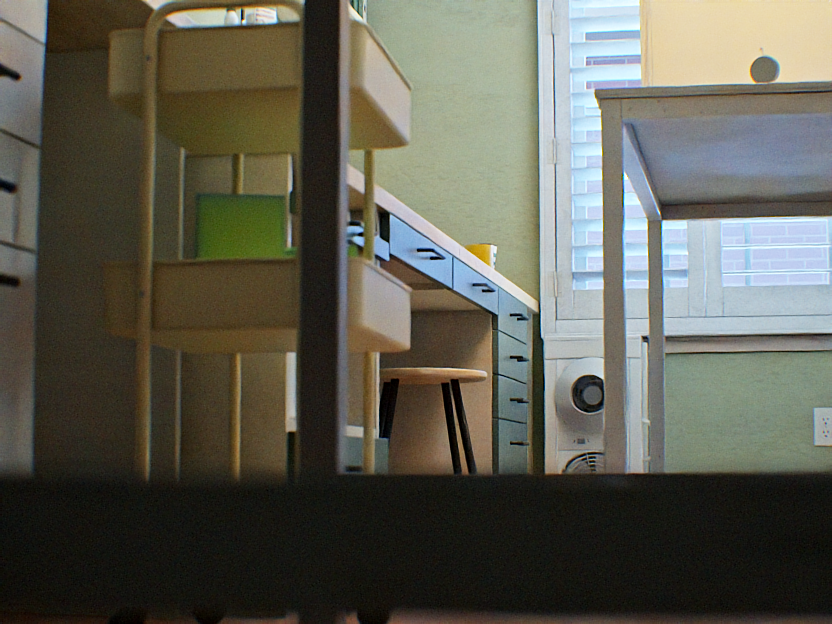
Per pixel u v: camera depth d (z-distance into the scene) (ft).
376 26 17.399
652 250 13.829
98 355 8.182
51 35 8.060
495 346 14.164
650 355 13.748
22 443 6.339
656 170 12.249
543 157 16.680
